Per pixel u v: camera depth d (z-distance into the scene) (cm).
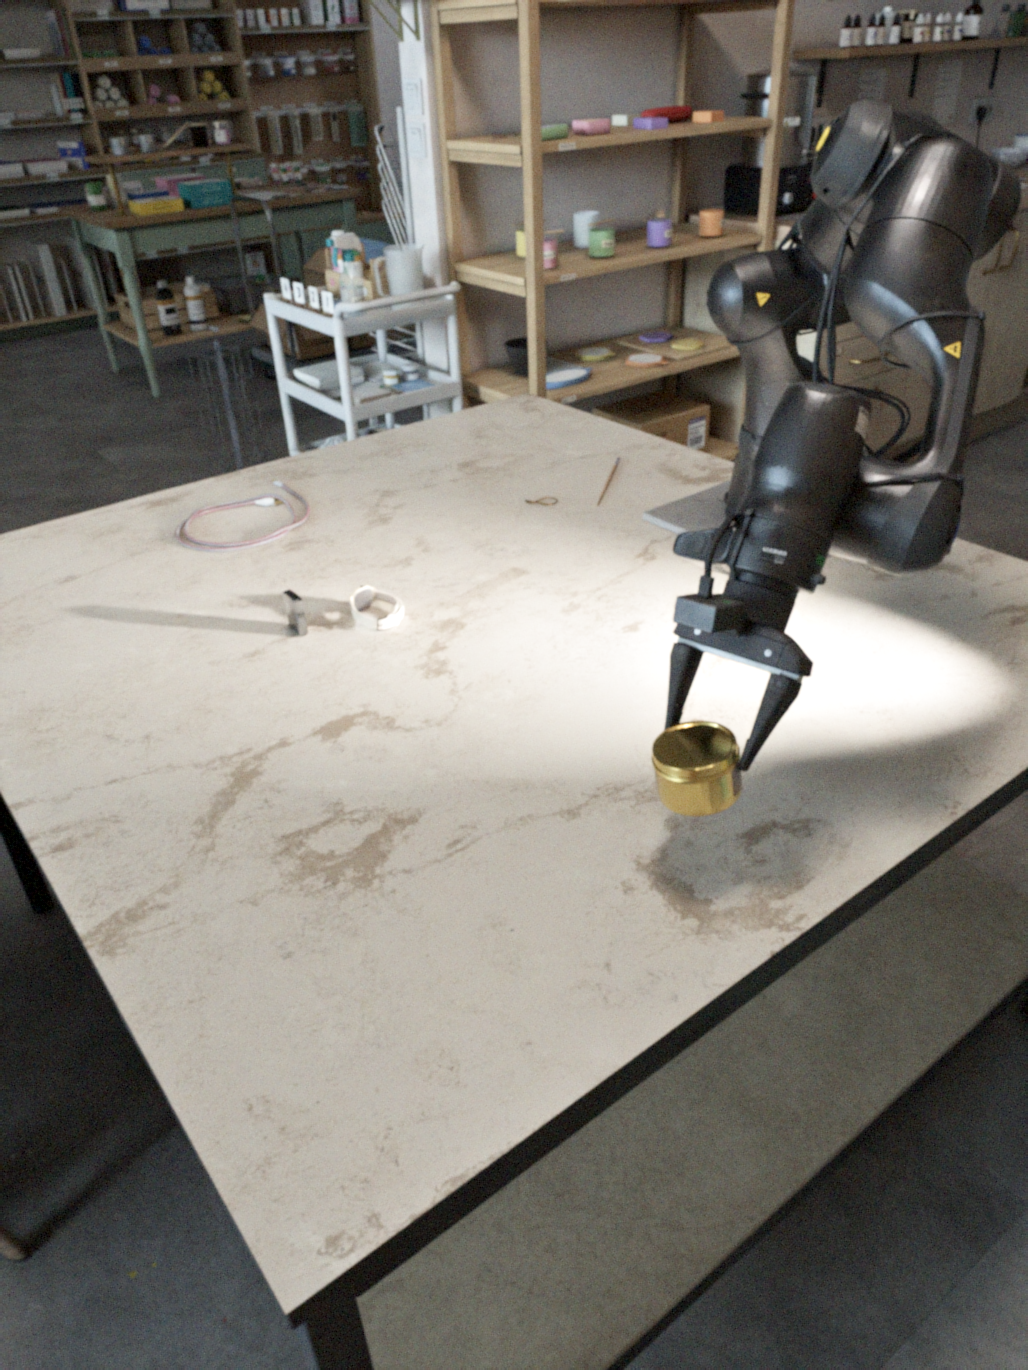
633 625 131.5
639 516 161.2
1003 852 198.6
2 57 550.9
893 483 88.6
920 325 91.6
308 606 139.7
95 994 177.6
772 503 84.6
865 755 106.2
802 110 298.7
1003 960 146.6
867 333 97.7
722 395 337.6
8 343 595.3
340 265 284.8
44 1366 127.2
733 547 86.5
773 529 84.2
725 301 133.4
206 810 102.9
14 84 575.1
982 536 320.1
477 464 184.1
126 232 446.6
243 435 434.4
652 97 297.7
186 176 488.0
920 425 353.9
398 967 84.3
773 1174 120.7
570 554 150.4
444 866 94.4
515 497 170.0
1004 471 365.1
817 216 121.7
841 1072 132.0
